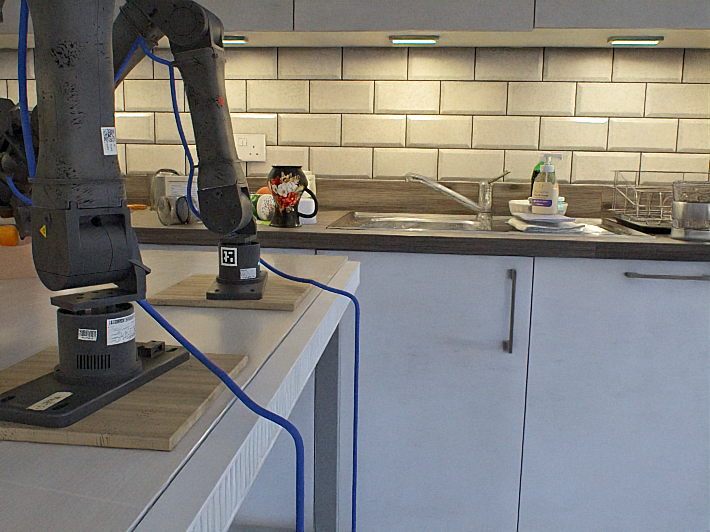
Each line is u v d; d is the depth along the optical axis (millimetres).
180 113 2175
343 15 1700
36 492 405
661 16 1618
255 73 2125
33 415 479
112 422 489
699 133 2008
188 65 936
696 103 1996
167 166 2202
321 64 2098
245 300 914
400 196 2125
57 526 368
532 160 2073
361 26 1699
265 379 631
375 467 1651
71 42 516
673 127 2013
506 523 1637
